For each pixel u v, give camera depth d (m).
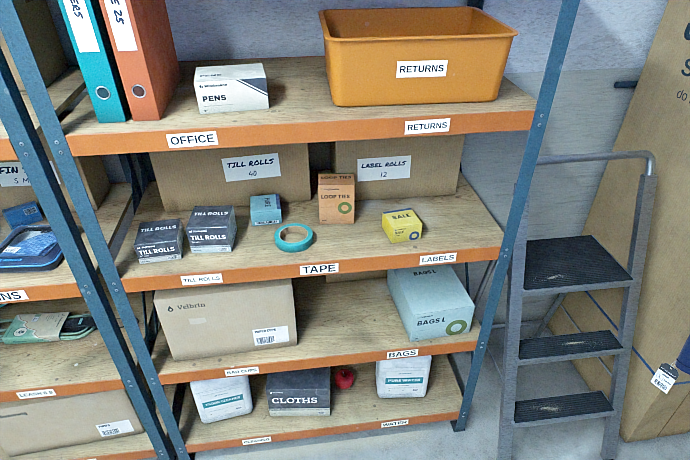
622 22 1.445
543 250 1.568
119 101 0.945
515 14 1.388
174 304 1.271
